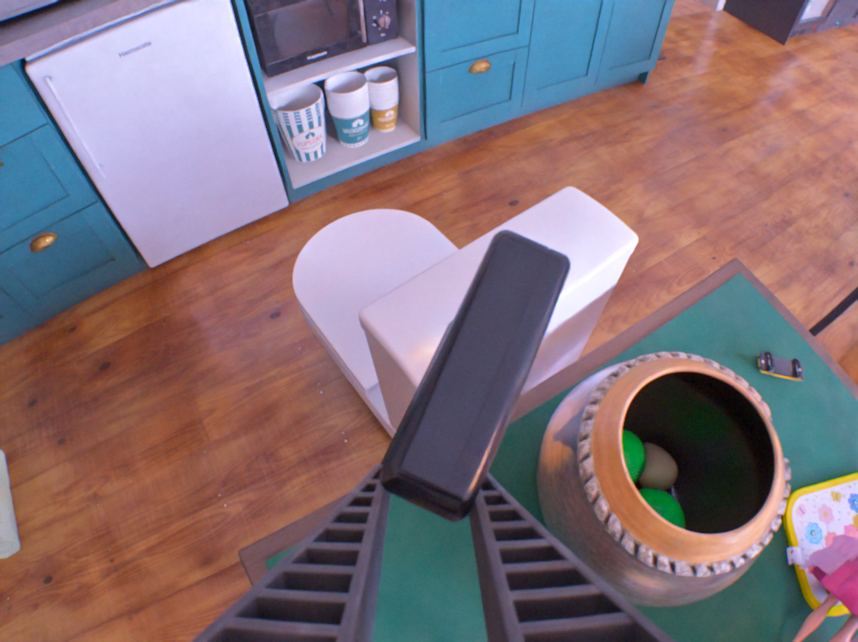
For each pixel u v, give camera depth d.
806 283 1.586
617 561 0.339
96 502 1.187
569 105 2.152
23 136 1.012
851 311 1.516
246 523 1.177
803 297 1.551
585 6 1.690
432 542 0.482
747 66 2.502
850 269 1.627
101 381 1.396
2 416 1.317
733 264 0.682
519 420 0.554
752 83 2.384
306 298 0.990
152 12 1.011
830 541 0.448
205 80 1.220
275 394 1.378
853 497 0.473
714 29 2.778
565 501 0.373
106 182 1.265
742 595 0.434
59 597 1.035
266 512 1.195
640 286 1.577
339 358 0.940
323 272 1.026
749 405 0.403
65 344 1.471
